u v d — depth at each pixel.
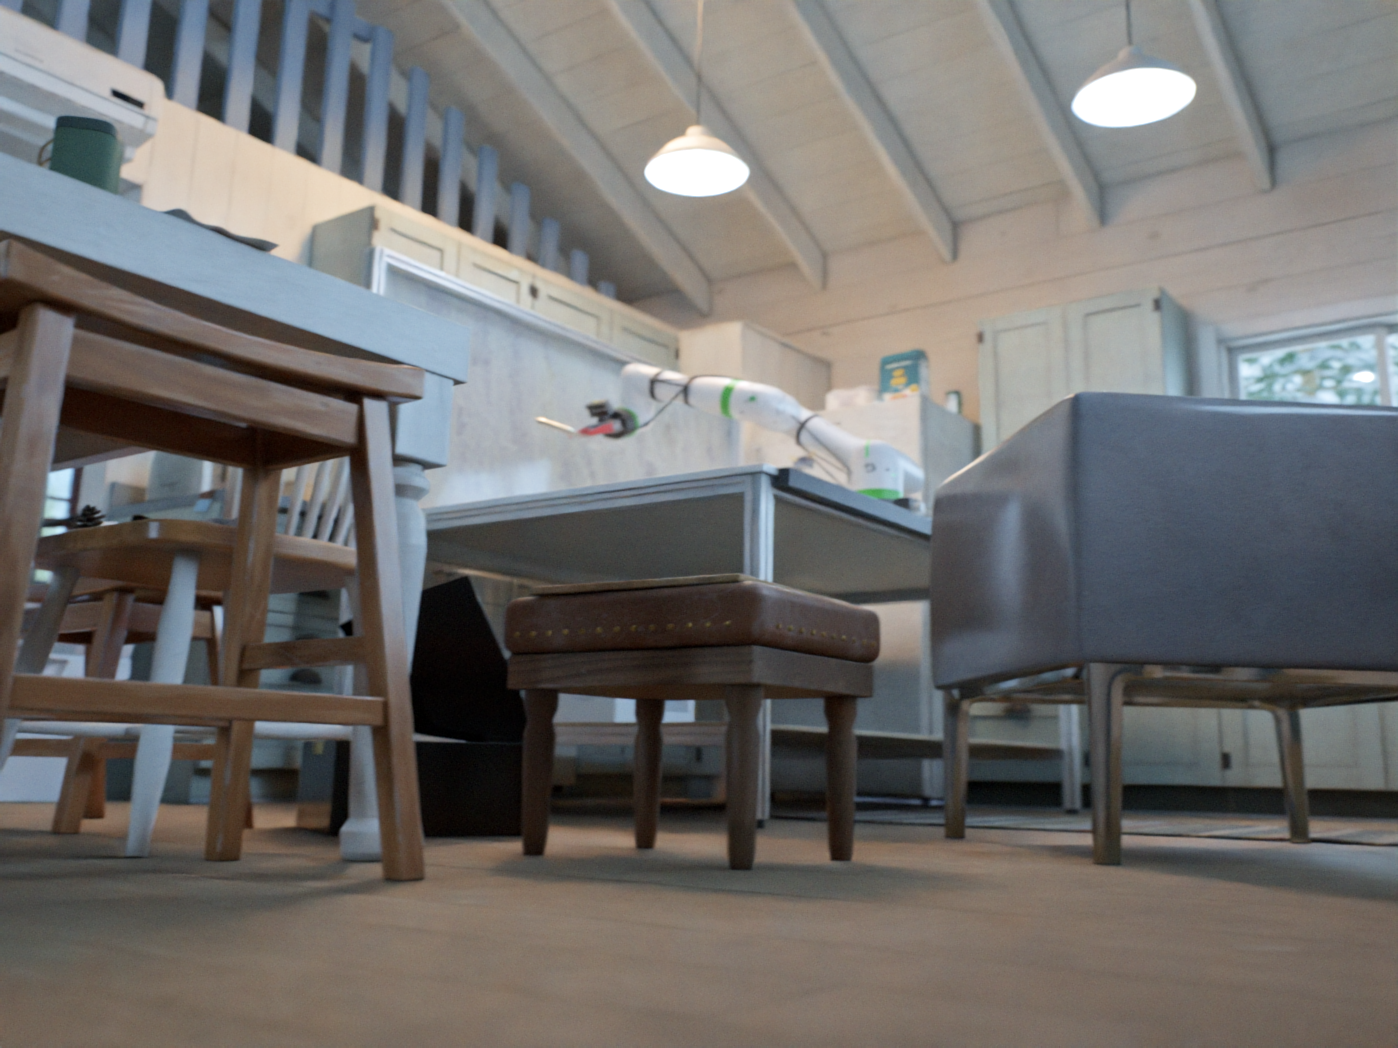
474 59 5.760
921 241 5.889
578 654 1.676
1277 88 4.822
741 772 1.524
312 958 0.765
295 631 3.618
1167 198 5.242
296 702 1.237
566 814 3.150
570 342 4.356
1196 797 4.215
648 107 5.722
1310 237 4.878
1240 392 4.989
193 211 4.191
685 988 0.687
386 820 1.295
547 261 6.110
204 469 3.712
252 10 4.933
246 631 1.487
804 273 6.082
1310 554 1.817
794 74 5.360
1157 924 1.035
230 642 1.492
